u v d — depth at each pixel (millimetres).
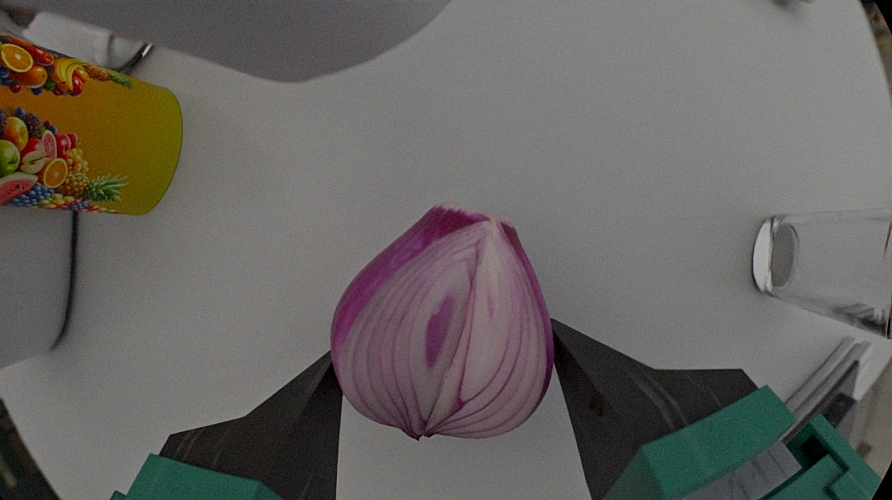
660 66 123
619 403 54
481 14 121
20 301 86
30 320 96
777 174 127
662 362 137
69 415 148
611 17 120
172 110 118
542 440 141
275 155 128
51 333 119
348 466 142
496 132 127
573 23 121
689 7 117
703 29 119
